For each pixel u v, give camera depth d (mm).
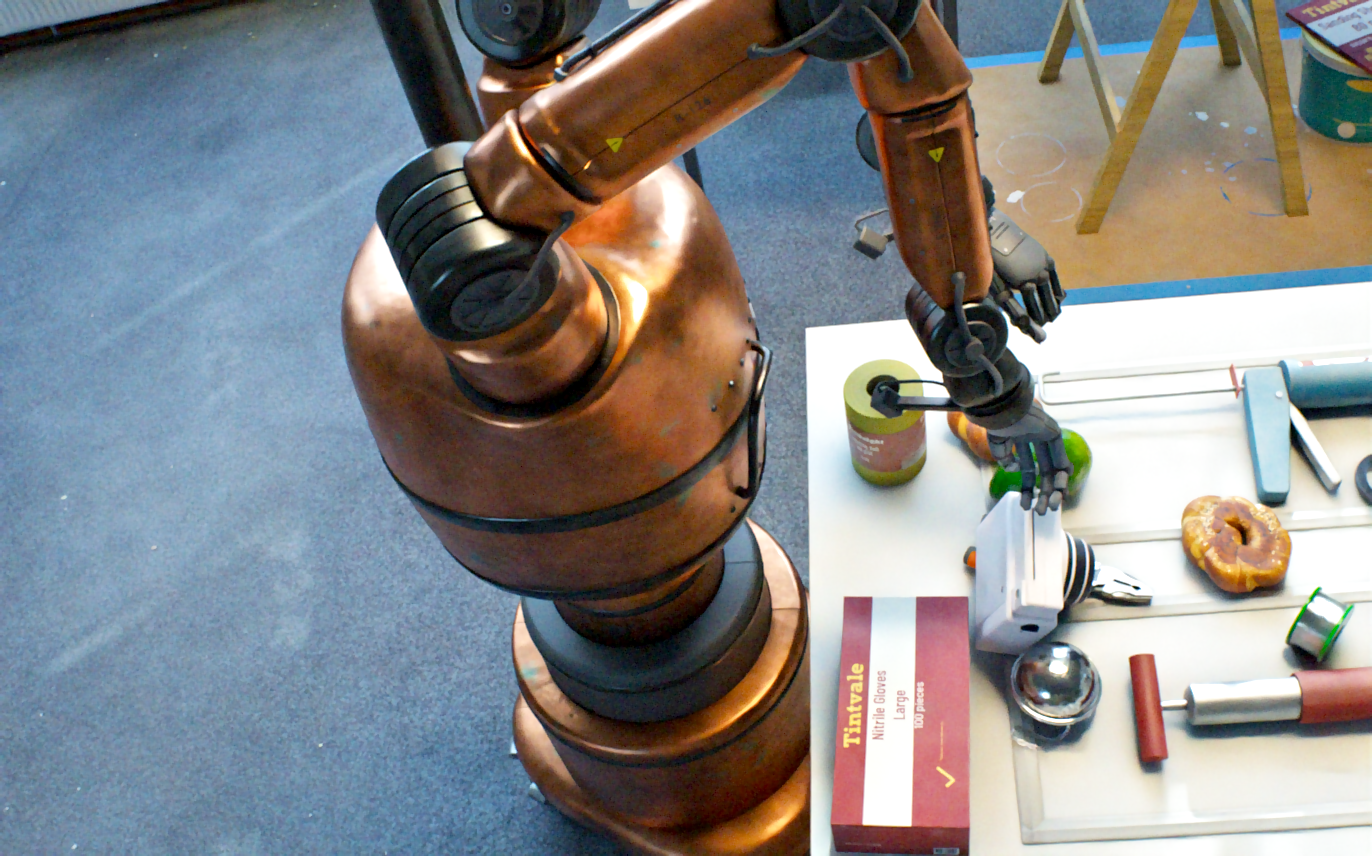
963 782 1055
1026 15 3166
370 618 2330
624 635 1452
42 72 4109
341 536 2475
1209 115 2780
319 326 2905
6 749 2293
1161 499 1271
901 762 1079
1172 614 1183
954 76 825
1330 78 2529
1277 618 1158
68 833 2147
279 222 3213
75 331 3099
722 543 1273
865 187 2841
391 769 2113
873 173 2867
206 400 2820
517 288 870
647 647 1462
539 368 975
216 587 2453
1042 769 1114
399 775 2103
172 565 2514
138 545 2570
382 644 2286
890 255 2681
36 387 2986
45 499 2719
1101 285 2506
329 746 2166
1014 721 1147
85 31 4242
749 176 2946
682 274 1072
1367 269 2393
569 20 1088
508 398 1018
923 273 923
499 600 2300
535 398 1018
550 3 1071
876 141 879
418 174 871
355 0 3935
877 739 1097
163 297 3110
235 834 2086
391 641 2287
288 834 2068
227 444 2712
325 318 2920
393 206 878
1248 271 2453
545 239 876
